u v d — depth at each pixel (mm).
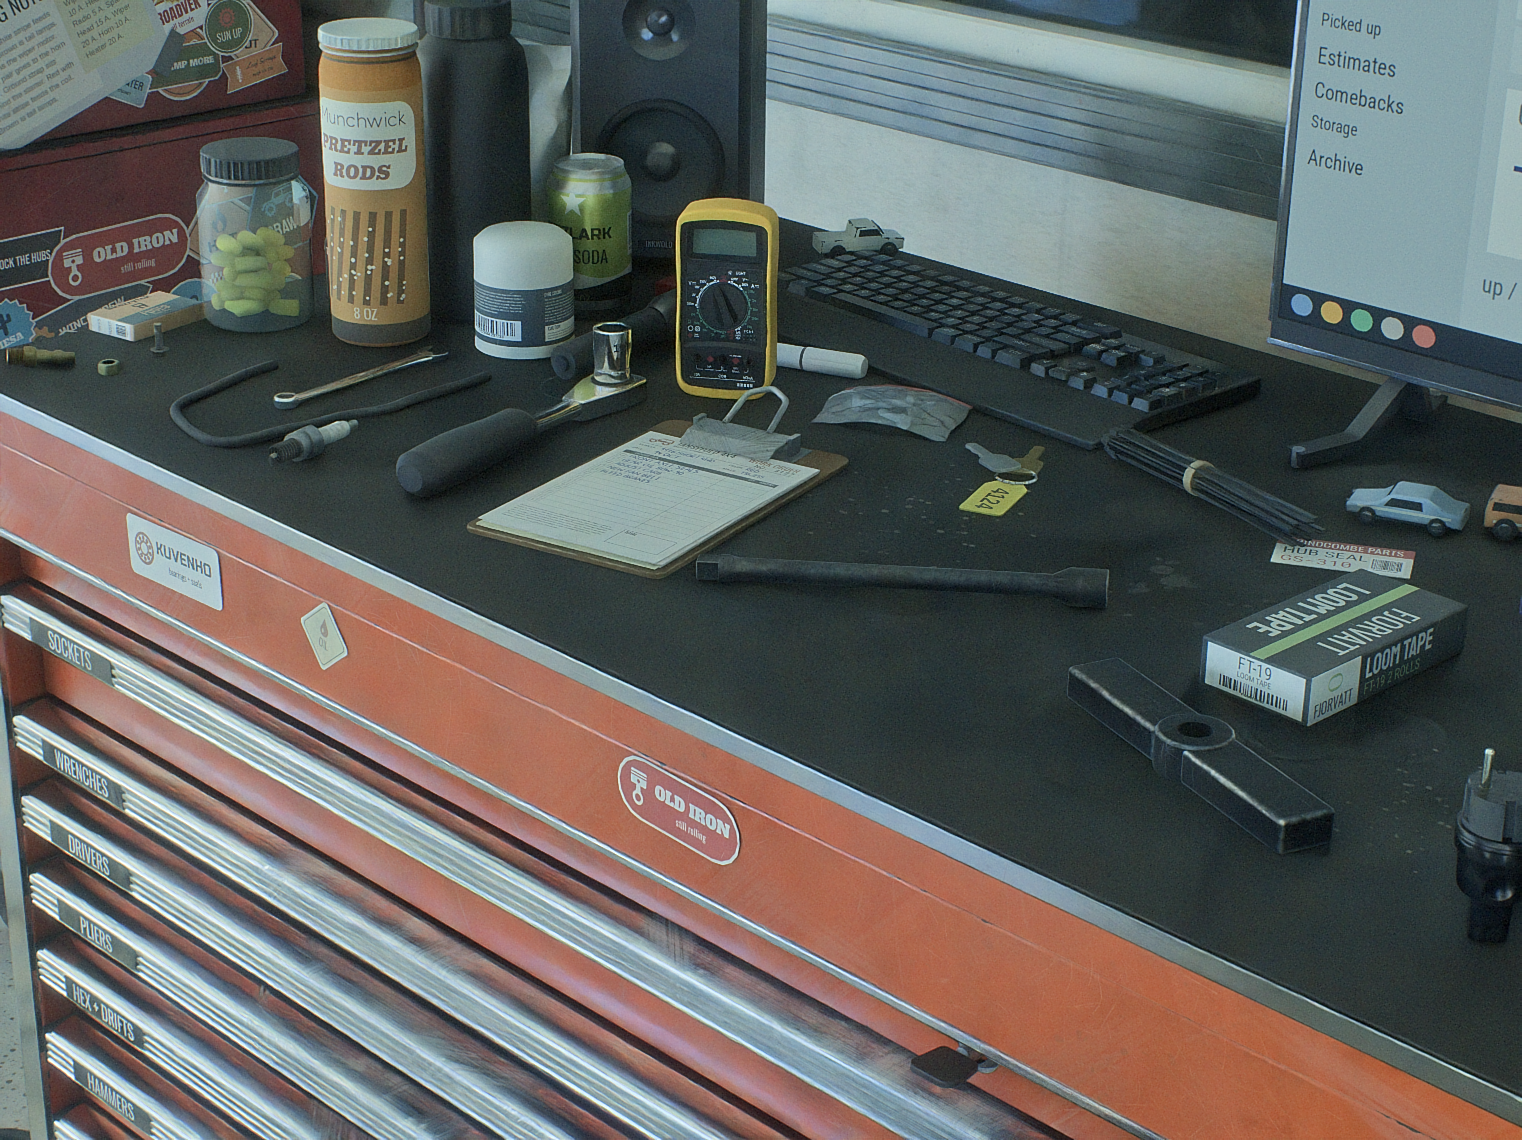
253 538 1753
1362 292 1853
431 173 2071
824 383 1991
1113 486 1803
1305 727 1469
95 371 1992
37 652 2100
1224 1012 1253
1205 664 1511
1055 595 1608
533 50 2172
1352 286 1858
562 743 1570
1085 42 2513
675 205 2229
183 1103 2104
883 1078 1462
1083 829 1358
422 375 1995
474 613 1598
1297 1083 1233
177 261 3095
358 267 2026
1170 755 1403
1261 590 1644
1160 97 2466
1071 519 1747
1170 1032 1281
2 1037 3105
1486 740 1458
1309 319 1890
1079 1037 1326
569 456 1842
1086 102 2489
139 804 1982
